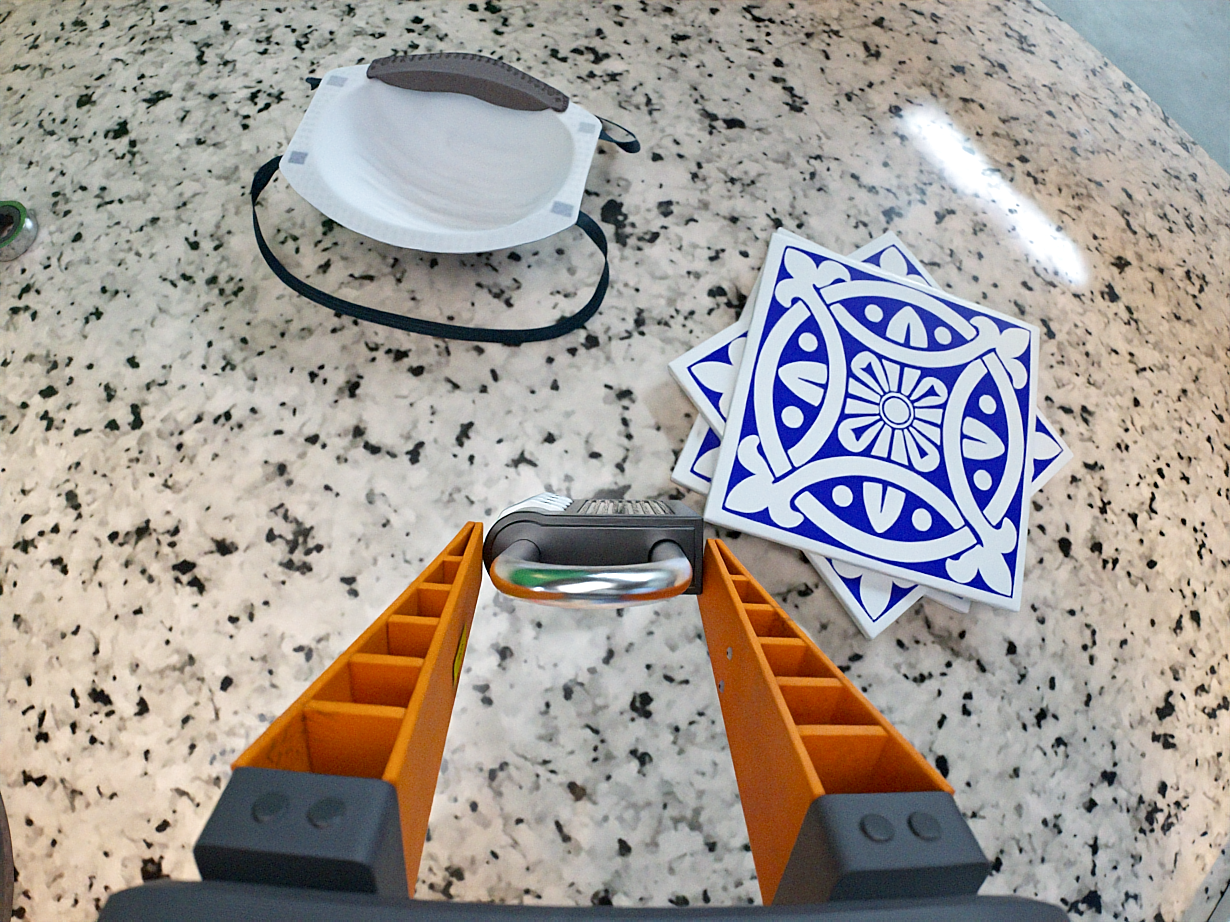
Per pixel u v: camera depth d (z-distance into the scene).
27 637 0.241
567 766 0.256
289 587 0.262
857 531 0.279
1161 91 1.506
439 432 0.288
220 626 0.254
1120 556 0.314
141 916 0.056
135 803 0.230
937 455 0.294
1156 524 0.322
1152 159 0.405
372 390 0.290
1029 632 0.296
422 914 0.061
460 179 0.323
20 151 0.302
